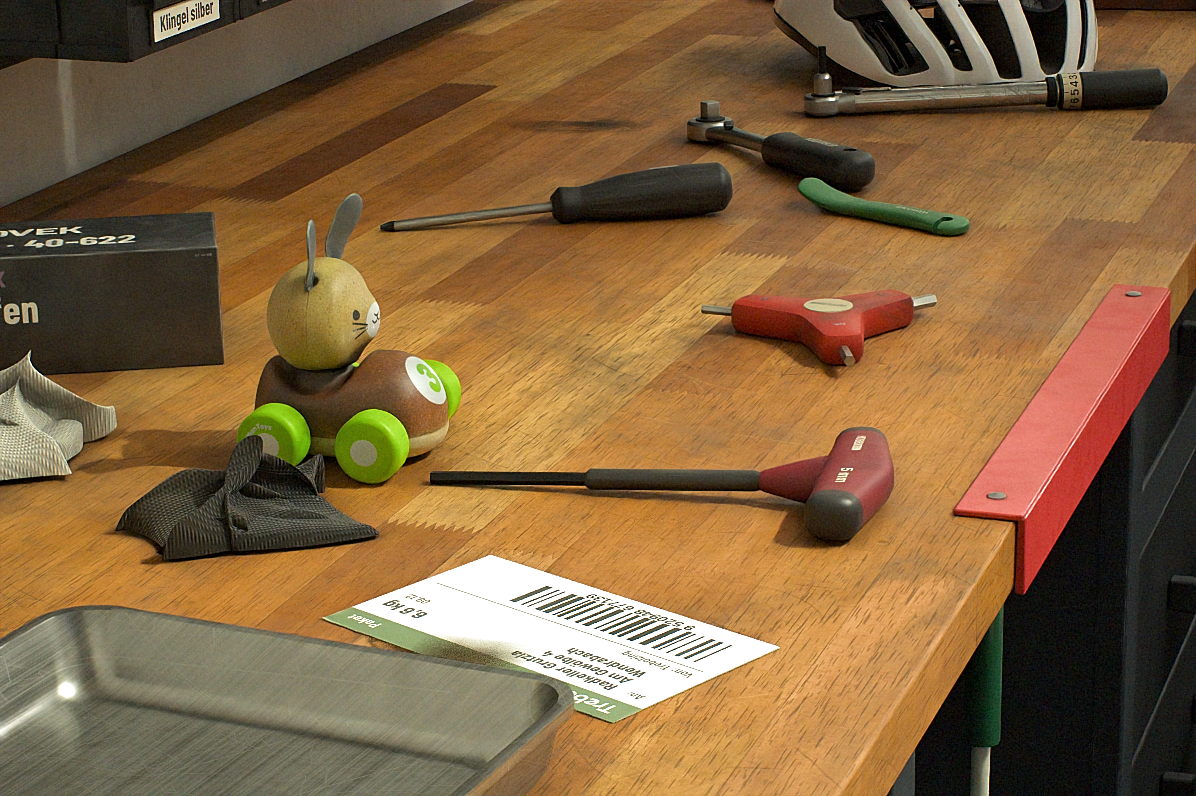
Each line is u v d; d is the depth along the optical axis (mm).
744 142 1853
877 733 997
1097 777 1737
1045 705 1736
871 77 2029
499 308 1522
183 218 1471
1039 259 1596
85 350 1421
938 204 1722
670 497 1232
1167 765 1937
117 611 1036
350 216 1291
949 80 2002
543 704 967
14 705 1010
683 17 2345
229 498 1189
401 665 990
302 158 1875
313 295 1261
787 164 1797
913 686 1041
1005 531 1184
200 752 989
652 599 1120
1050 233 1650
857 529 1171
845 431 1251
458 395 1323
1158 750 1889
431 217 1685
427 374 1280
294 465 1263
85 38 1522
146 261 1413
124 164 1870
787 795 950
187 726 1010
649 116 1979
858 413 1338
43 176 1816
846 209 1694
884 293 1471
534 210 1691
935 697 1077
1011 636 1731
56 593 1138
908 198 1737
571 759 980
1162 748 1906
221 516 1176
